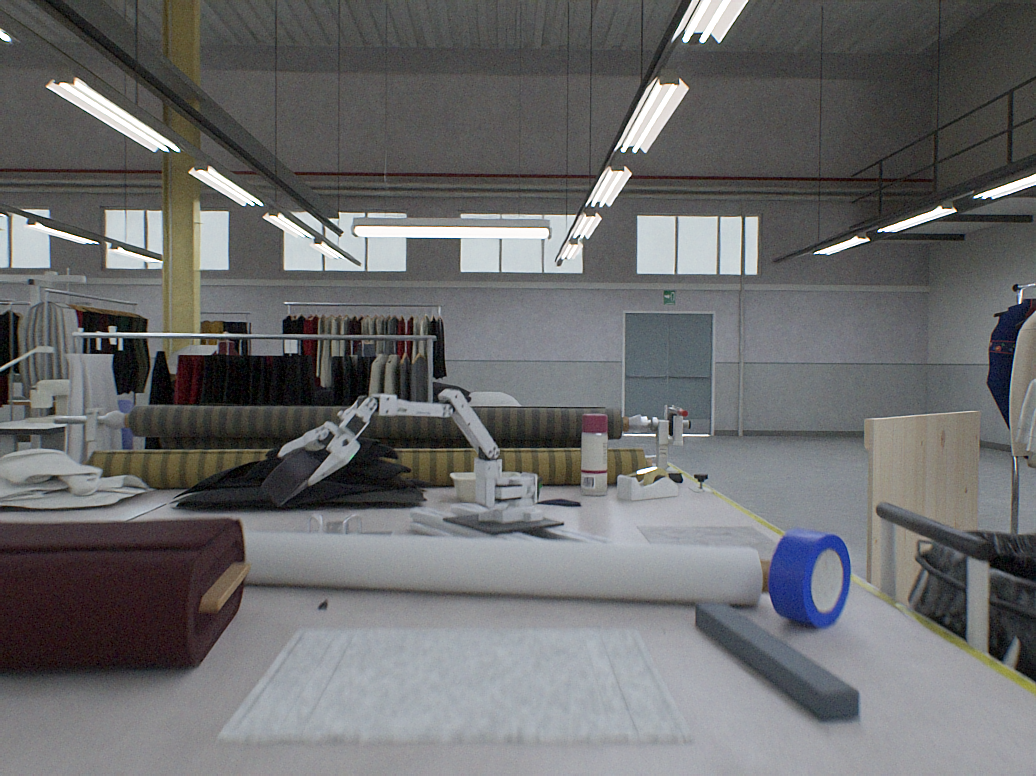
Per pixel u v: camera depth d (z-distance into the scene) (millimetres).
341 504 1978
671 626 1076
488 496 1507
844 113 14691
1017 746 745
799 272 14741
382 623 1080
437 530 1601
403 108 14584
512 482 1548
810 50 14658
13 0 12956
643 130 5913
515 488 1540
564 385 14728
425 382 4624
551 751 728
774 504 7543
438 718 785
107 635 856
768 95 14666
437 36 14251
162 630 862
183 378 4411
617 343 14724
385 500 1918
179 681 880
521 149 14627
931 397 14654
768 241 14722
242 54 14525
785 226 14720
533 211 14733
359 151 14589
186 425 2572
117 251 12653
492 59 14586
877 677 907
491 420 2586
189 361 4474
